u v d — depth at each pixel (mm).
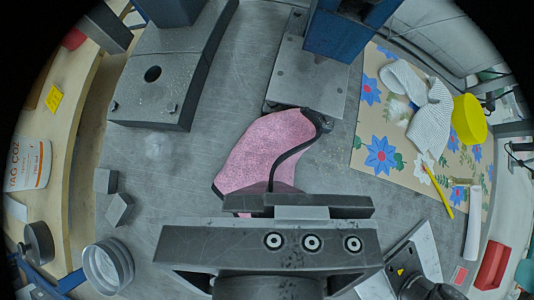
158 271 267
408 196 282
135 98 186
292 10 201
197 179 253
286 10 218
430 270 295
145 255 262
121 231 253
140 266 264
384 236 288
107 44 89
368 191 274
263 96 243
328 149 261
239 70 234
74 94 163
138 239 257
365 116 255
